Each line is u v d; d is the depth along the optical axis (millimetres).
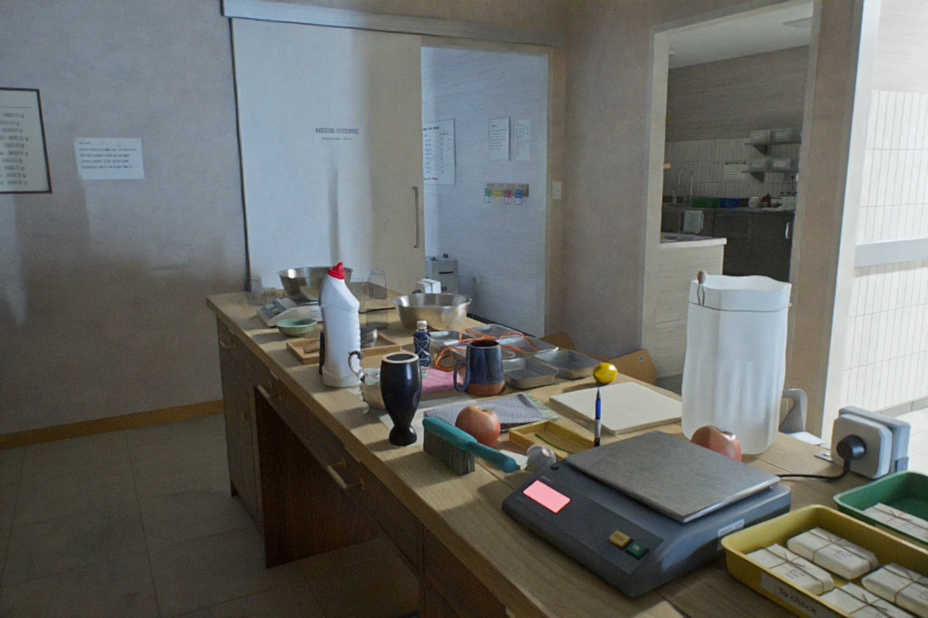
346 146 3968
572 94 4626
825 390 3225
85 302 3502
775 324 1135
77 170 3387
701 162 8984
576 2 4493
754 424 1158
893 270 3506
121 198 3502
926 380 3846
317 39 3788
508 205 5458
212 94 3625
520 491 980
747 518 880
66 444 3493
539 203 4825
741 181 8474
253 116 3695
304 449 2370
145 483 3044
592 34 4390
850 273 3159
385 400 1222
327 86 3858
